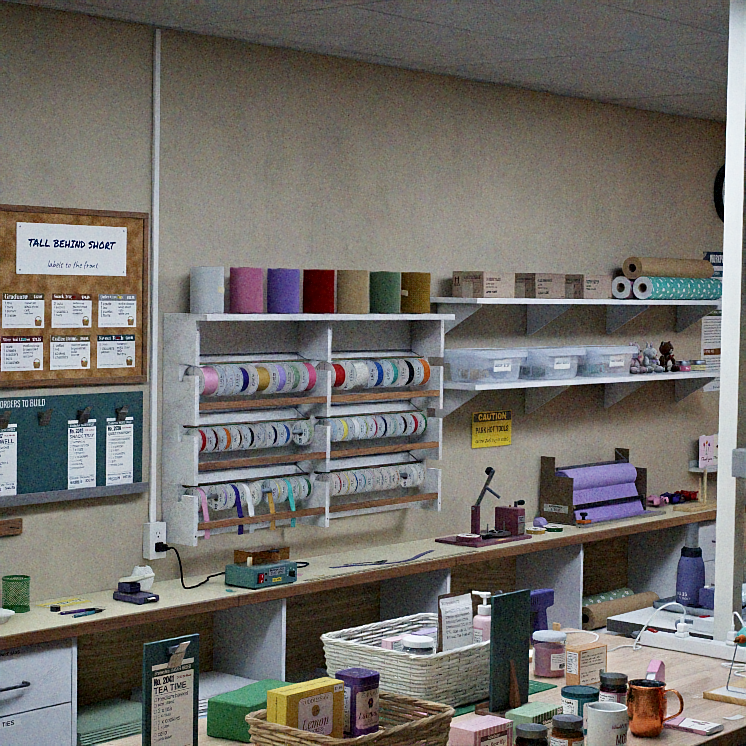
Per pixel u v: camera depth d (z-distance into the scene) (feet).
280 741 10.069
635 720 11.909
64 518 16.873
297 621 19.496
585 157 23.589
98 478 17.132
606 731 11.358
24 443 16.410
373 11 16.359
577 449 23.750
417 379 20.428
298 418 18.992
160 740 10.660
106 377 17.125
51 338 16.593
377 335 20.331
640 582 24.712
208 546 18.396
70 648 15.652
